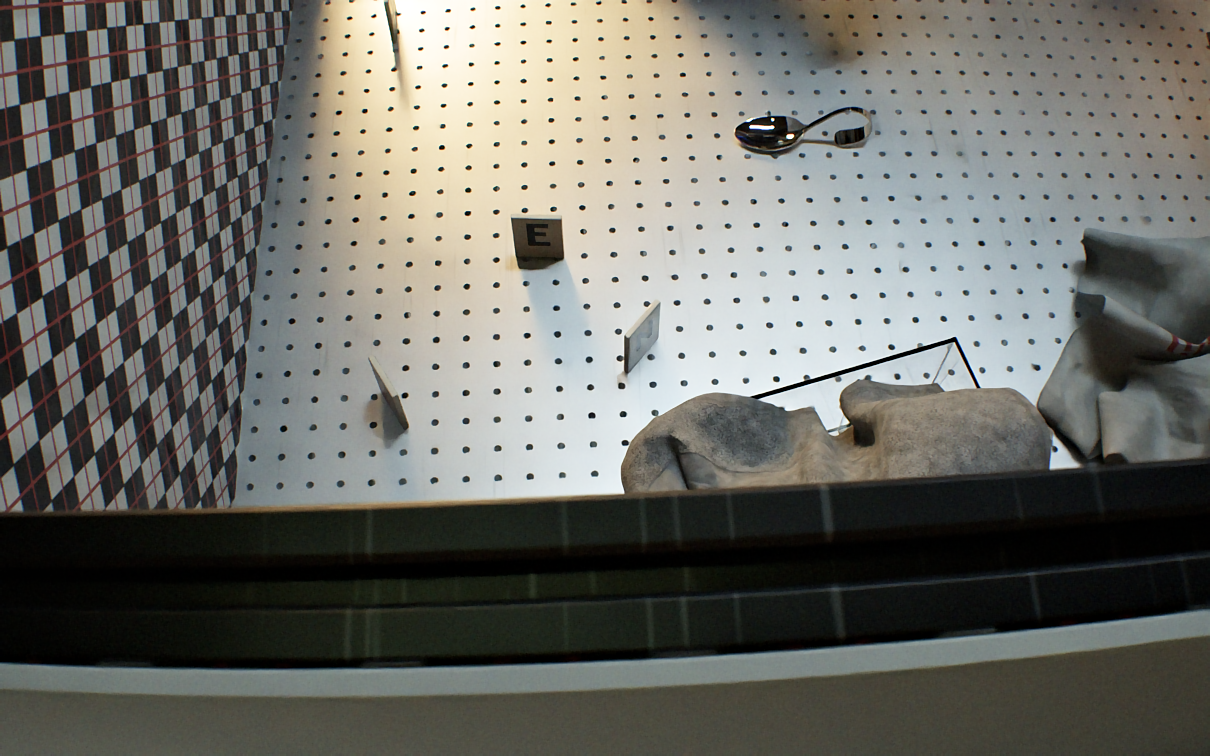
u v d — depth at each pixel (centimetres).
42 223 58.6
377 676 19.4
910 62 113.8
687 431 83.5
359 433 96.1
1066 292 102.2
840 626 19.8
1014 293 102.1
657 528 20.6
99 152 66.7
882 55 114.1
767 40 114.8
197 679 19.3
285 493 93.8
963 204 106.2
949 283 102.5
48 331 59.3
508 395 97.7
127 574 20.7
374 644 19.7
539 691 19.4
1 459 53.1
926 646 19.7
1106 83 113.2
